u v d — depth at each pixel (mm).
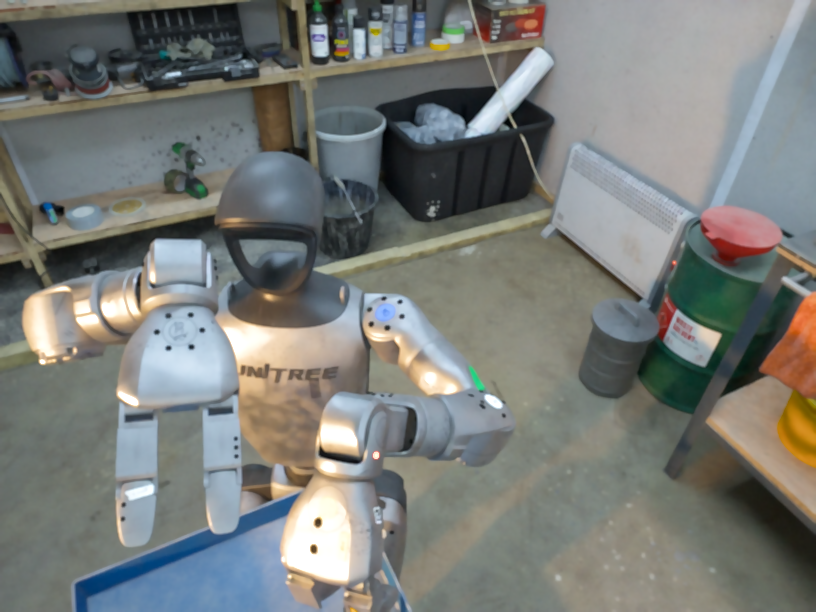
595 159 2545
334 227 2533
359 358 744
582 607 1550
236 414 446
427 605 1543
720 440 1631
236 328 724
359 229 2578
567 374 2196
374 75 2893
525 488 1819
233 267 2610
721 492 1827
